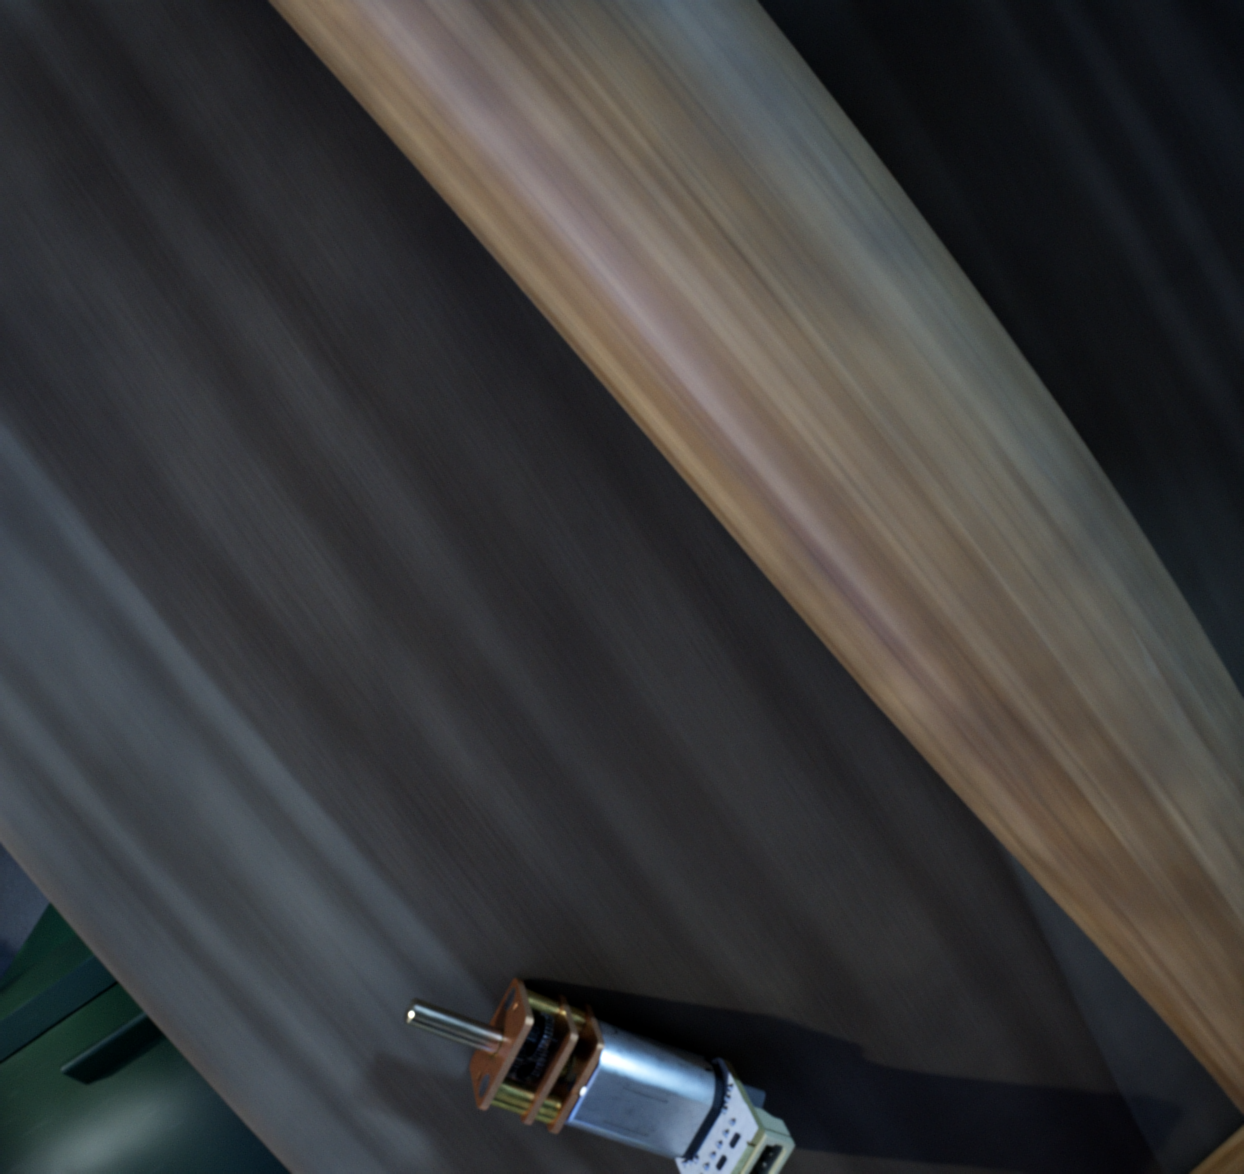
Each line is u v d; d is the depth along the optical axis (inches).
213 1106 23.48
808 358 4.67
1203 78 5.89
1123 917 5.44
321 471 5.61
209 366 5.45
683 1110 6.06
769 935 6.39
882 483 4.80
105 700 5.65
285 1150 6.23
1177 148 5.94
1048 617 4.97
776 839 6.29
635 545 5.90
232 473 5.55
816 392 4.71
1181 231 6.02
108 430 5.43
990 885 6.54
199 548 5.59
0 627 5.51
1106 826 5.23
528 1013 5.89
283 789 5.86
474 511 5.75
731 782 6.20
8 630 5.52
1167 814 5.23
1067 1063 6.86
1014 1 5.68
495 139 4.49
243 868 5.90
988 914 6.57
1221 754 5.26
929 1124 6.78
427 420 5.64
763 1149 5.98
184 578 5.60
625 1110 6.01
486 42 4.36
